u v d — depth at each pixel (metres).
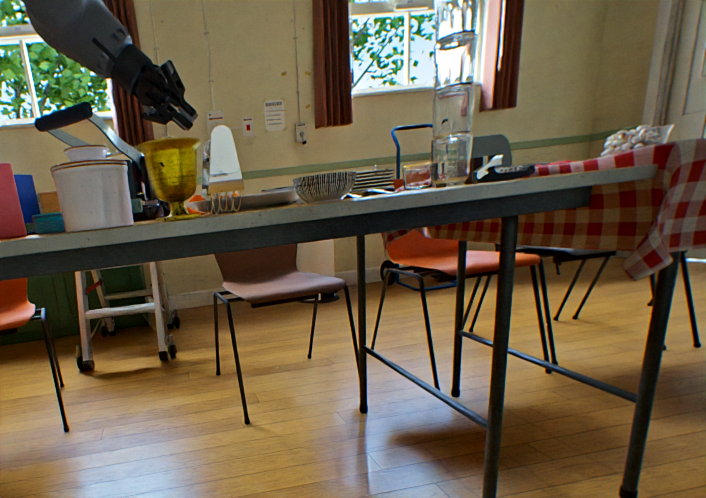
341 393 1.588
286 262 1.804
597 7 3.197
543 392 1.425
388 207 0.597
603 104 3.322
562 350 1.739
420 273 1.548
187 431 1.441
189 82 2.950
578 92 3.341
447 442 1.211
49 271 0.600
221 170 0.633
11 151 2.908
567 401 1.352
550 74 3.276
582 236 0.782
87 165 0.554
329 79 2.946
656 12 2.908
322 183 0.669
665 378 1.422
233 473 1.183
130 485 1.182
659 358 0.833
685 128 2.900
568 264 3.300
